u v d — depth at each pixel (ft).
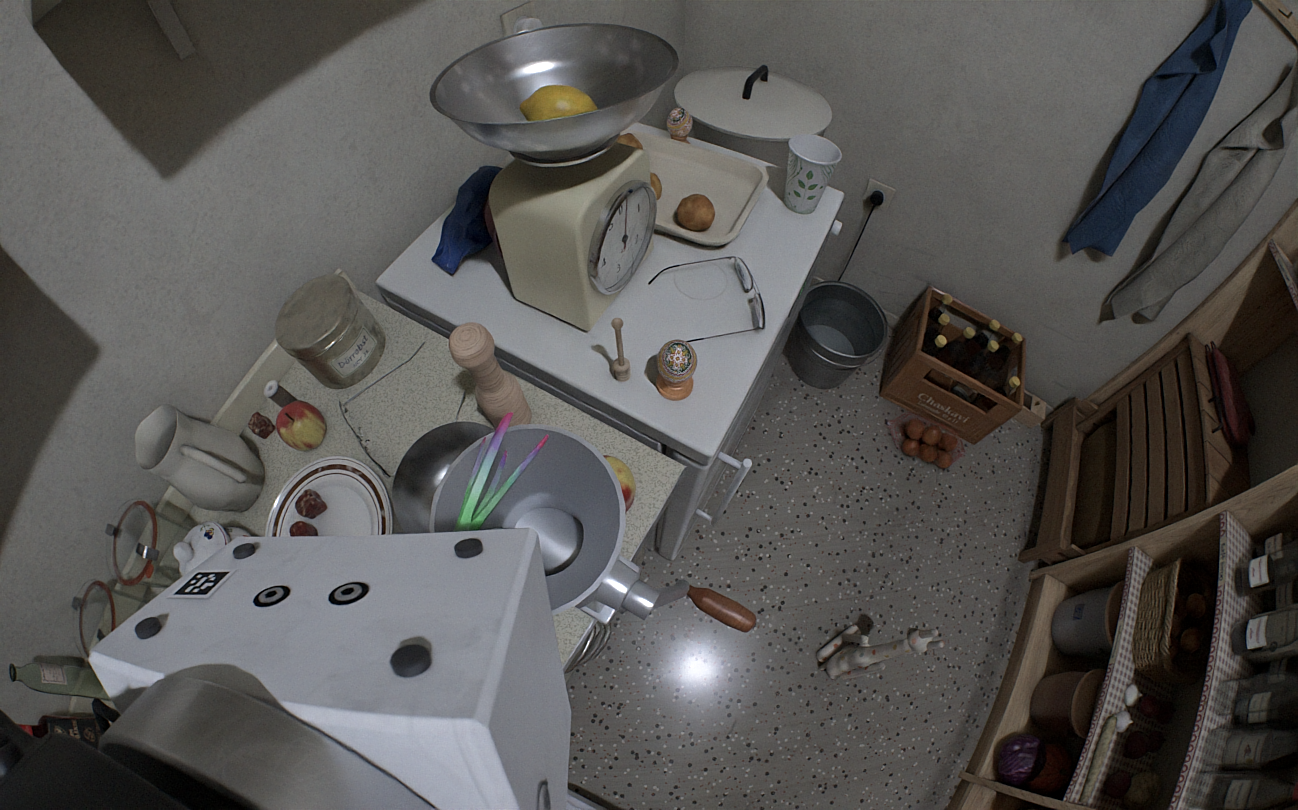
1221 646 1.176
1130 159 1.905
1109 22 1.360
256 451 1.815
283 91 1.314
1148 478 2.822
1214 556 1.784
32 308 0.780
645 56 1.301
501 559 0.295
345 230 1.975
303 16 1.173
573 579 0.893
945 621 3.790
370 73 1.602
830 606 3.981
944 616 3.812
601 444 1.743
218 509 1.522
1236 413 1.833
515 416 1.654
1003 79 2.335
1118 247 2.600
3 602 0.783
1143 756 1.678
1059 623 3.206
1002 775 2.649
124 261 1.074
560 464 0.987
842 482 4.475
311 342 1.623
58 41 0.435
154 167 1.020
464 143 2.338
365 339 1.840
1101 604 2.735
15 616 0.841
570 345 1.934
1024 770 2.477
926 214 3.807
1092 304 3.187
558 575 0.955
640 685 3.811
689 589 1.526
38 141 0.563
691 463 1.873
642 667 3.878
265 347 1.863
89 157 0.770
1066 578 3.400
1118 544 2.659
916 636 2.700
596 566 0.864
